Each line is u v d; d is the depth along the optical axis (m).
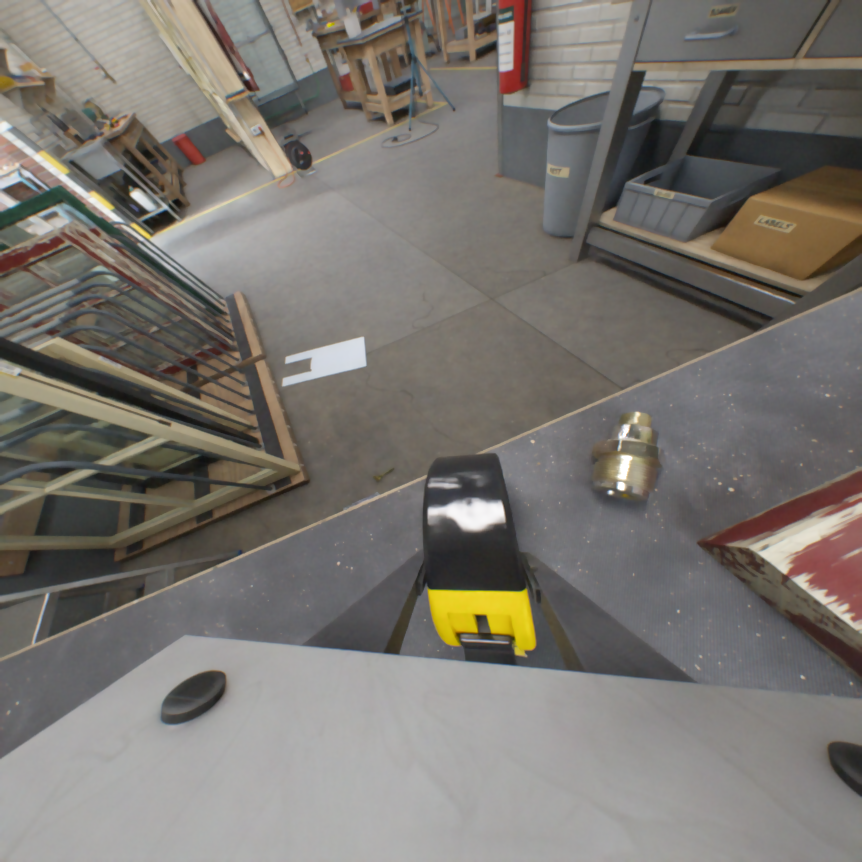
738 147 1.150
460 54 5.095
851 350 0.202
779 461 0.178
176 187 4.207
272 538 1.144
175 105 5.075
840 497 0.139
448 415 1.246
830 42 0.603
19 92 2.989
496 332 1.432
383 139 3.563
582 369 1.206
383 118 4.083
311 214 2.841
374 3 3.519
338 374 1.548
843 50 0.597
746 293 1.021
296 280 2.209
